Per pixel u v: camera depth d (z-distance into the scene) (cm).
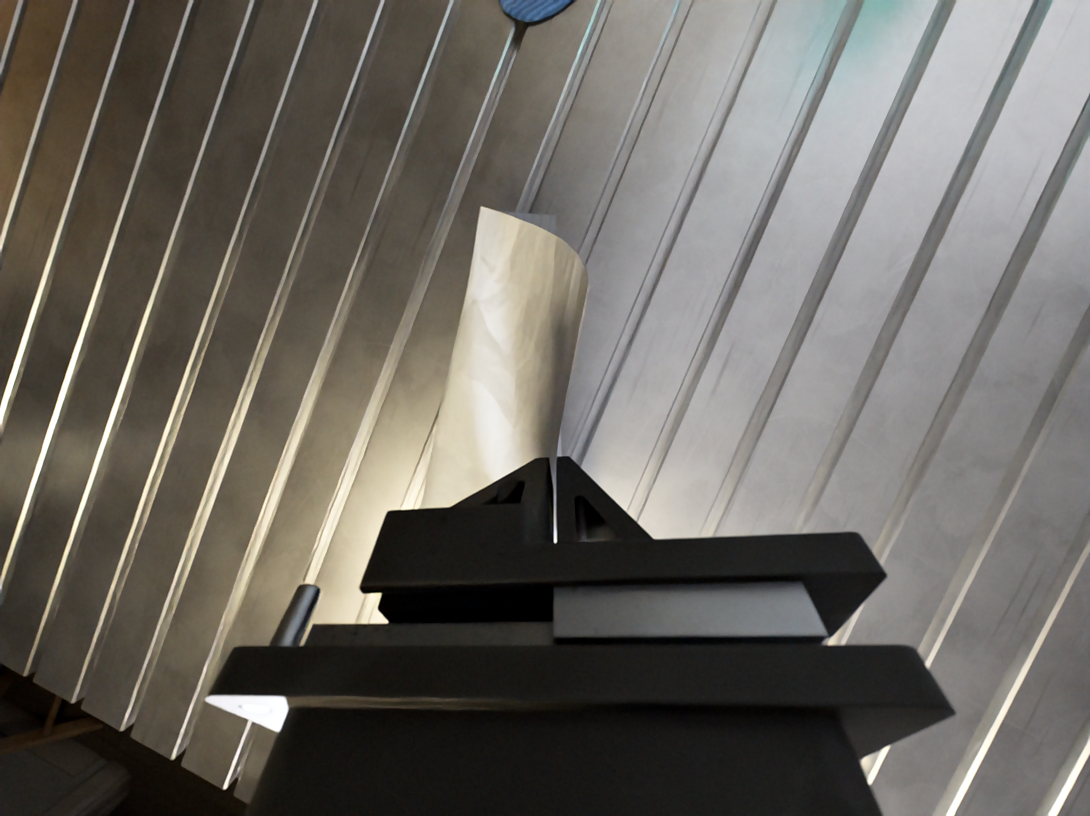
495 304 22.7
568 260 14.5
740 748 5.0
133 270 34.0
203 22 32.8
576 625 6.3
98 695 35.2
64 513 35.3
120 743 122.9
